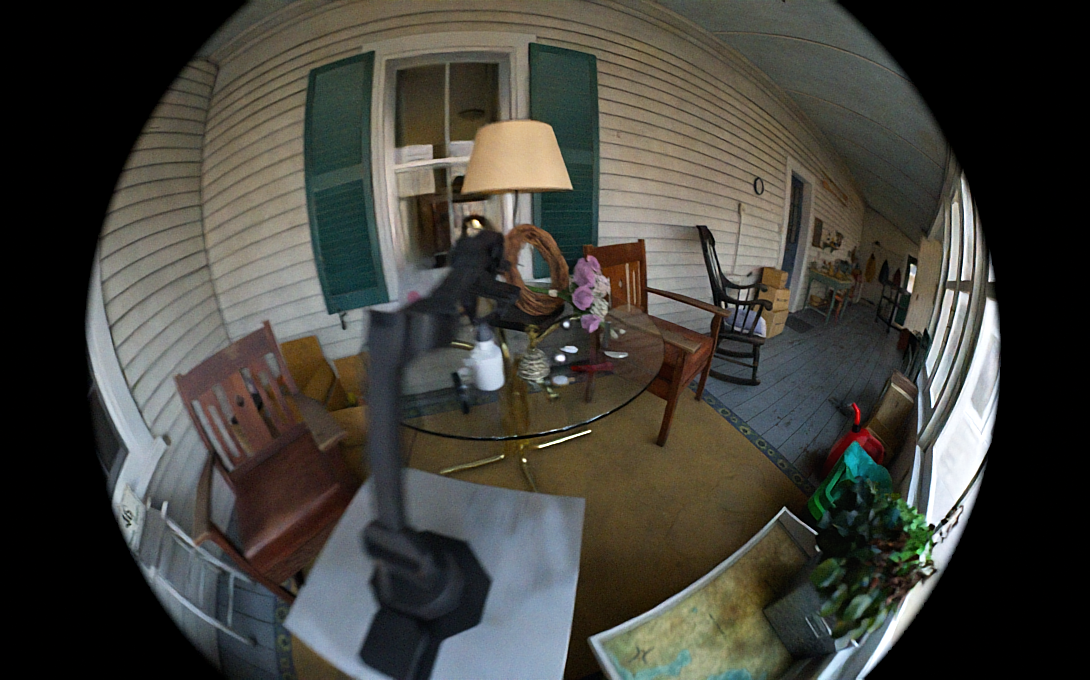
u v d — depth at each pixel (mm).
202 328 846
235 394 707
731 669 225
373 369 273
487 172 698
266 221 1004
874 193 2148
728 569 468
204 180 595
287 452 811
